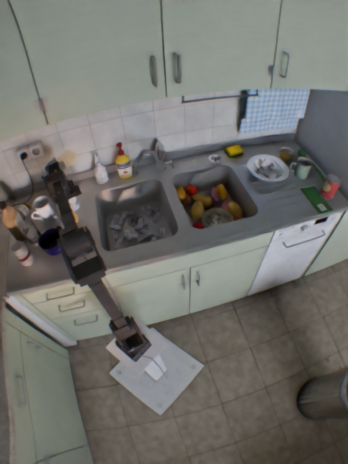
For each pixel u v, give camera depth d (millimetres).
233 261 1303
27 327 1133
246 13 634
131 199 1390
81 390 1495
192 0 577
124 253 1071
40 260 1059
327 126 1218
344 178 1214
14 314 1045
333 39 739
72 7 511
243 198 1315
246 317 1789
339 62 825
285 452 1179
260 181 1300
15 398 765
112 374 1562
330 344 1607
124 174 1319
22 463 631
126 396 1482
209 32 675
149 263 1066
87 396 1471
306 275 1959
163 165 1343
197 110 1239
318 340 1637
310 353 1587
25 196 1306
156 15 596
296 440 1218
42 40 555
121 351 983
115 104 802
